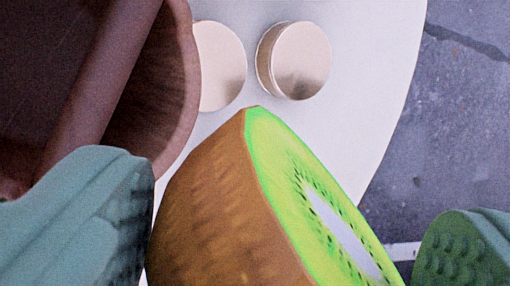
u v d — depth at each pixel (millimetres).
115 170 58
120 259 60
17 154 225
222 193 54
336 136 406
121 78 184
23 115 244
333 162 412
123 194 57
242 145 56
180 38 202
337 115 401
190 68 207
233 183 54
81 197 50
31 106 245
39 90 246
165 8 192
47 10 239
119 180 56
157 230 61
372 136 434
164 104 225
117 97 188
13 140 240
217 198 54
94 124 186
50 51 244
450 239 65
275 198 53
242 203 51
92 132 187
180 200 59
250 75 338
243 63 306
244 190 52
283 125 86
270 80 328
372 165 444
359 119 418
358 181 438
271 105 356
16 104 241
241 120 63
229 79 302
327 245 59
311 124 385
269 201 50
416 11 429
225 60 297
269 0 333
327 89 387
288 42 324
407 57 437
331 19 371
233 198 52
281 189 57
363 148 431
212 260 52
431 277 70
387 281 77
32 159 227
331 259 57
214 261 51
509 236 57
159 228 61
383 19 406
